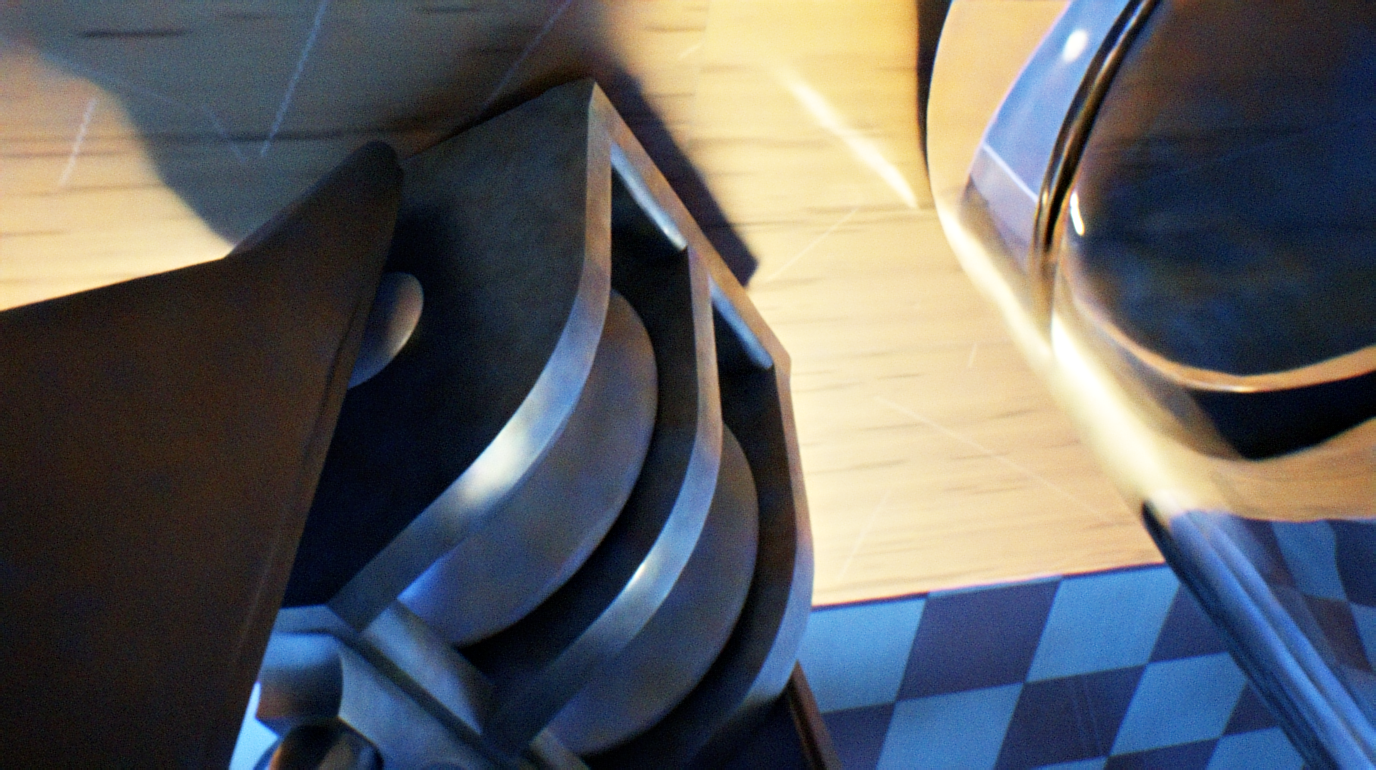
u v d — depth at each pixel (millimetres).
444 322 72
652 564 70
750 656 77
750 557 80
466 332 70
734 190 97
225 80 83
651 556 70
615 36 88
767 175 97
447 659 66
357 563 61
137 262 88
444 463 63
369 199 72
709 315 85
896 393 110
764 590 80
